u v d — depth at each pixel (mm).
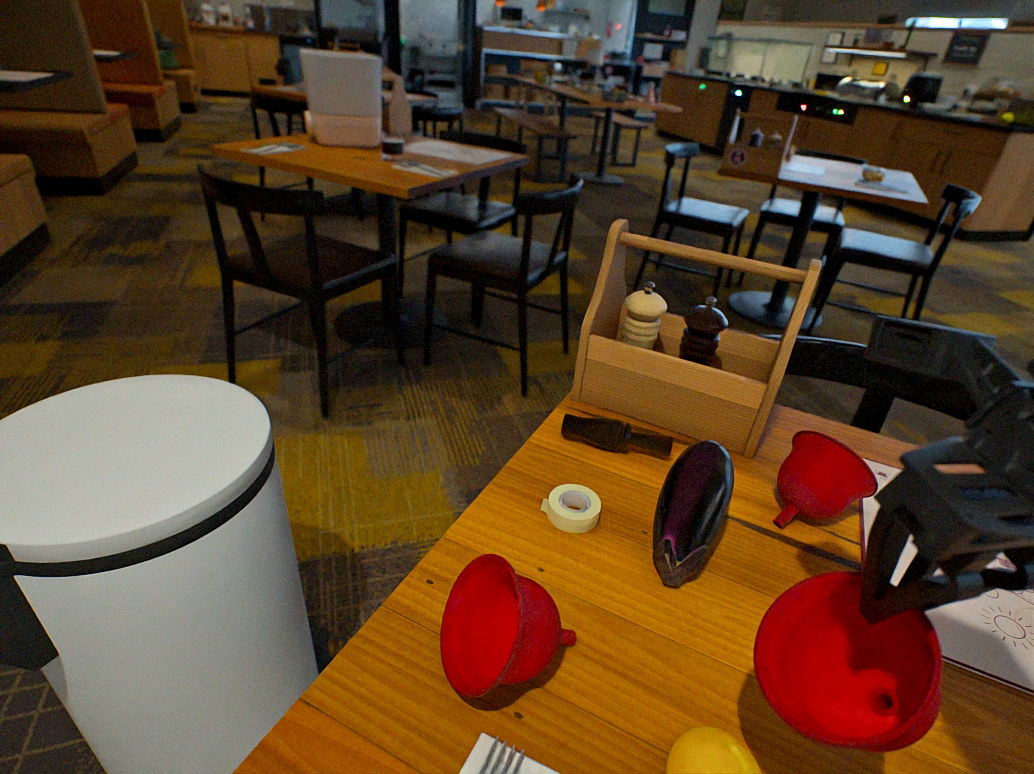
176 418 757
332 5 12203
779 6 10808
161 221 3555
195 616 713
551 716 427
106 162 3962
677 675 464
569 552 565
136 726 769
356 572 1436
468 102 10054
